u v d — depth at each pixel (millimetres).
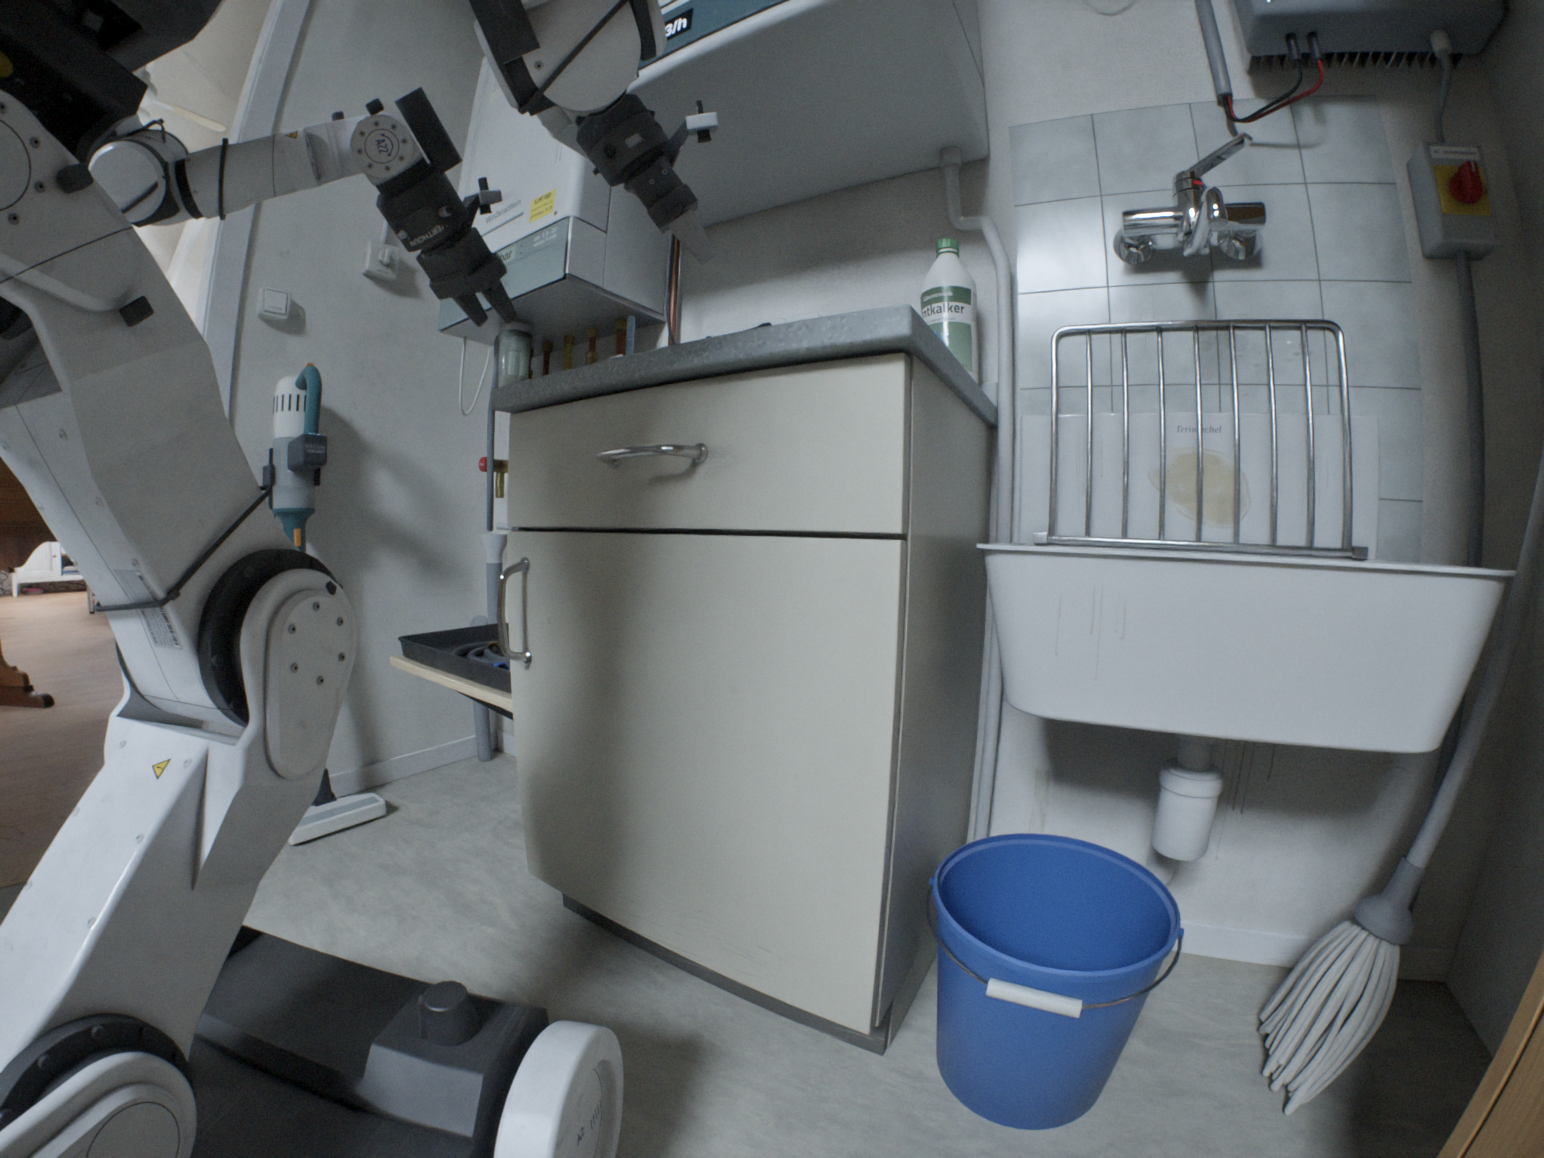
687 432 598
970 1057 497
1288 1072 435
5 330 175
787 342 507
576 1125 381
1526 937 391
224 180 394
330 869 850
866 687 515
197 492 295
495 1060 359
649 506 629
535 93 341
